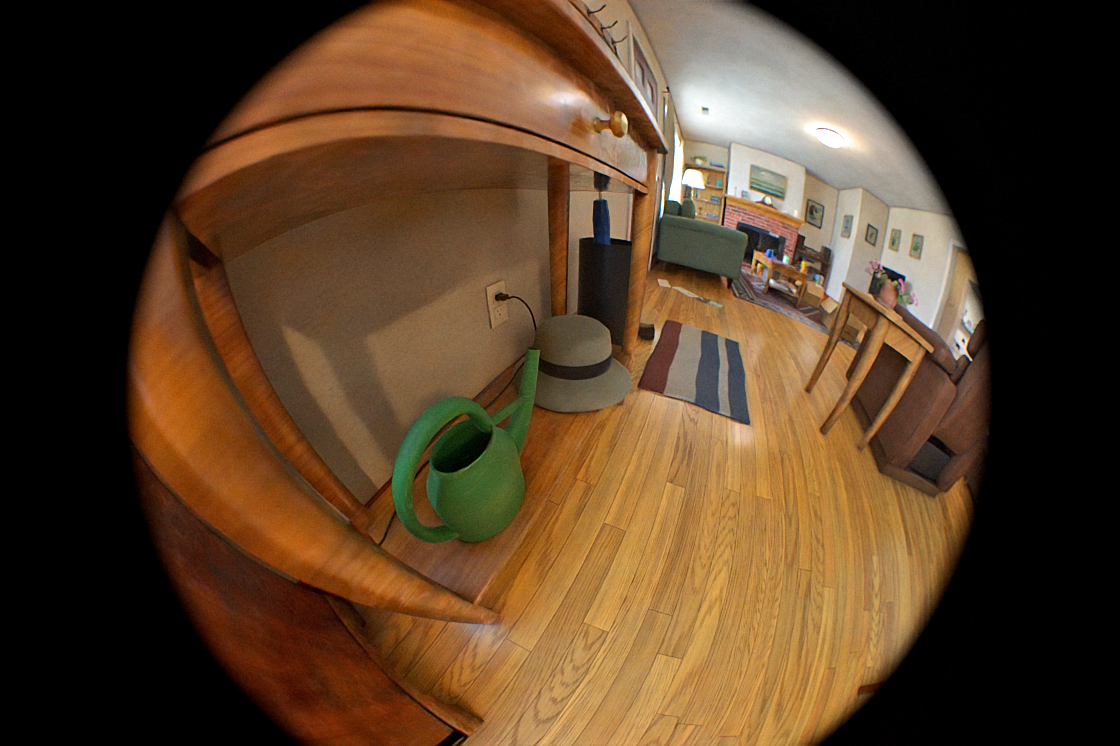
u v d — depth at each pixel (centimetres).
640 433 77.4
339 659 14.6
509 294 68.0
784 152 187.3
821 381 99.8
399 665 26.4
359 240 27.9
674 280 218.7
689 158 333.6
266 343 19.7
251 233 7.2
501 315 67.0
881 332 38.8
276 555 5.2
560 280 70.4
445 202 38.8
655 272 237.8
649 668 29.3
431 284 44.6
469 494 28.1
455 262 47.8
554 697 25.8
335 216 22.4
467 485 28.0
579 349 52.2
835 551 36.6
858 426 71.6
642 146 32.8
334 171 6.9
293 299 21.8
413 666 27.1
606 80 13.6
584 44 7.5
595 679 28.7
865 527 37.1
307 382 27.5
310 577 6.9
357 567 9.9
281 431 18.5
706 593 40.1
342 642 19.1
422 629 34.3
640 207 48.4
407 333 43.6
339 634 20.5
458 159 13.4
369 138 5.3
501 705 23.7
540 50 7.5
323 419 31.4
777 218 287.3
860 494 46.7
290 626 11.9
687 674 26.6
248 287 14.6
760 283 274.6
